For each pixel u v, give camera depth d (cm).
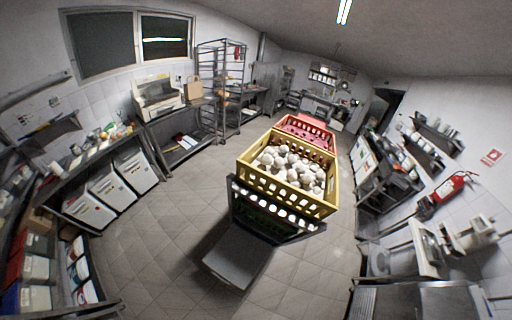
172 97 97.1
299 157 61.4
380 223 92.4
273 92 275.5
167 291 43.9
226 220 111.8
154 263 60.1
